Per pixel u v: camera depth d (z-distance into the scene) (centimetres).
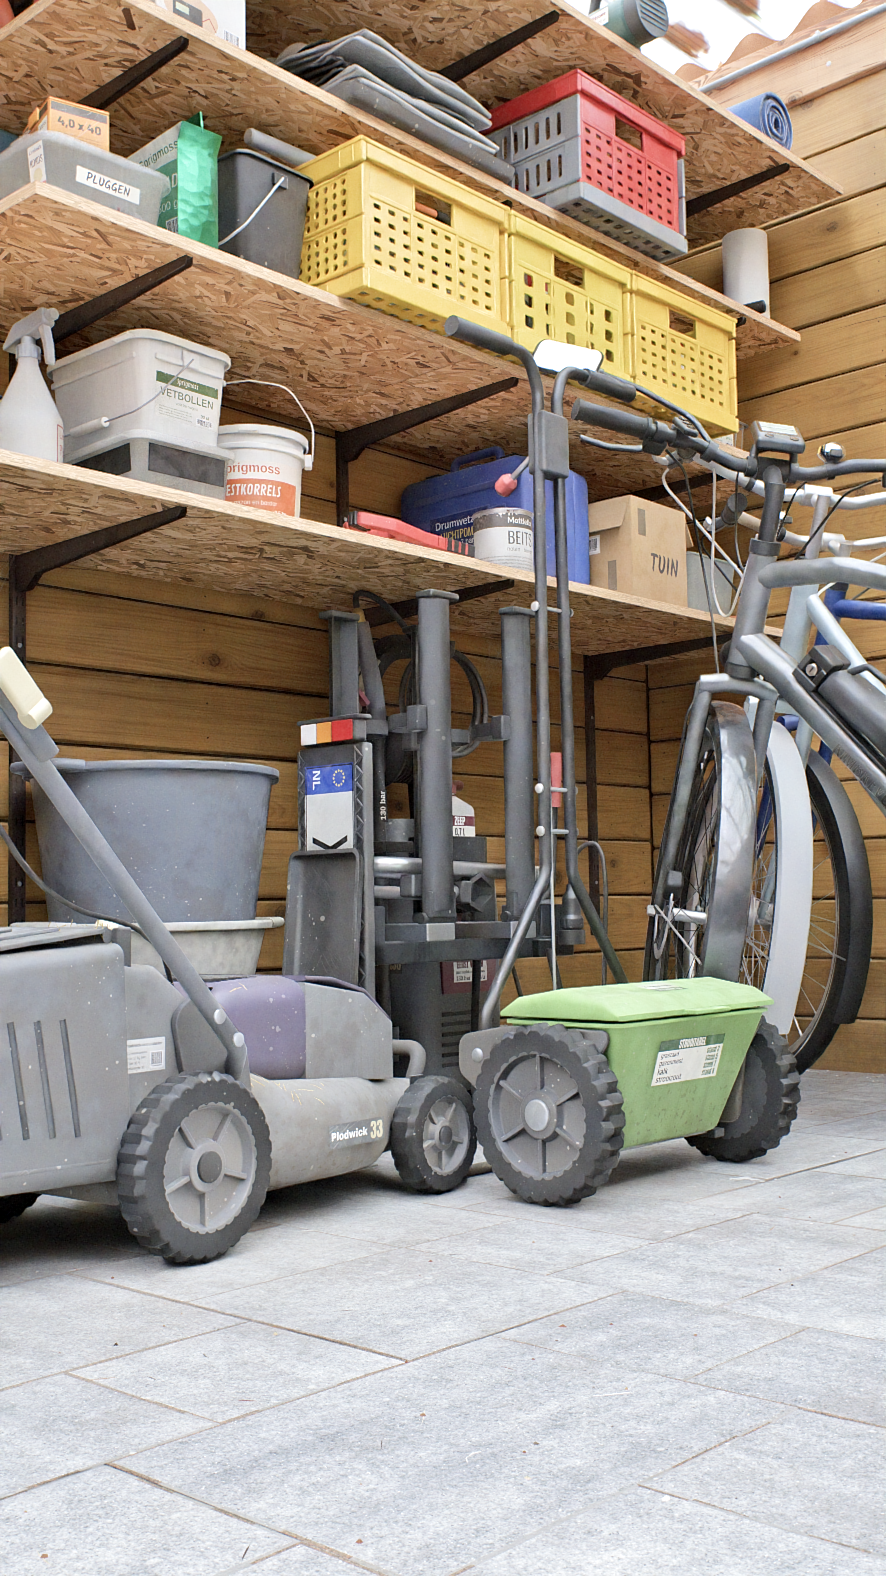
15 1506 98.3
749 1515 94.6
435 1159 200.7
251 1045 181.7
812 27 349.6
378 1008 200.9
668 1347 130.0
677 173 305.8
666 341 298.8
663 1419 112.0
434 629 240.8
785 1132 216.3
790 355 351.8
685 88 297.1
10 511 219.9
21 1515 96.8
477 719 293.1
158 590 268.4
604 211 284.8
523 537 277.6
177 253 219.3
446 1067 275.3
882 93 339.3
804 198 343.5
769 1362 125.4
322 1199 198.6
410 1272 157.9
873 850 332.3
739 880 228.9
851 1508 95.5
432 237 250.2
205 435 238.3
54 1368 127.6
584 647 344.8
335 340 253.6
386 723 250.9
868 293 339.2
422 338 253.5
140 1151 157.6
